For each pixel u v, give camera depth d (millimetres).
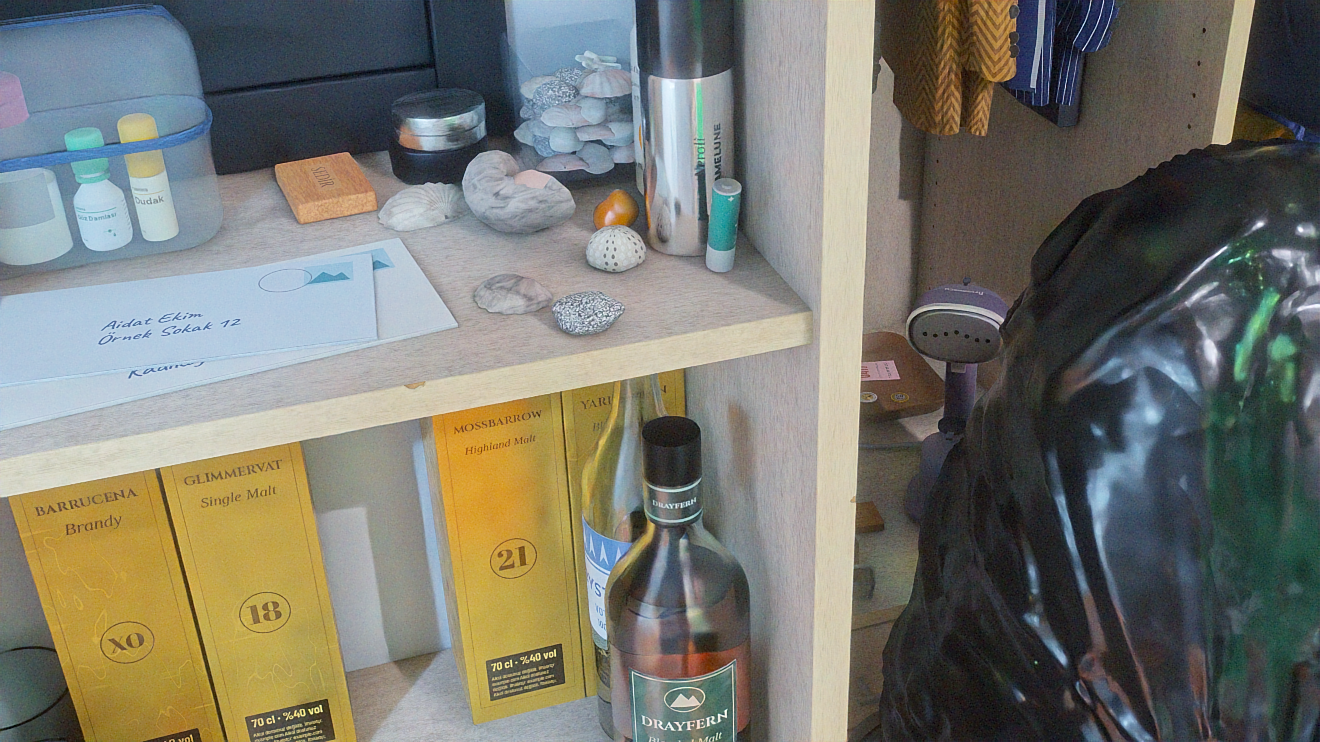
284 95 856
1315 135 1680
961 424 1626
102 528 863
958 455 1102
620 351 672
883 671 1144
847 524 753
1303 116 1527
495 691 1016
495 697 1019
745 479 854
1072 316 923
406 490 1021
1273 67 1558
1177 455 880
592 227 788
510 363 661
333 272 741
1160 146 1466
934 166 1960
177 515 875
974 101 1370
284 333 685
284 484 886
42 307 718
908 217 2021
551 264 750
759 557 855
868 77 633
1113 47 1513
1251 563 891
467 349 674
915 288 2082
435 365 662
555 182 735
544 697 1033
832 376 704
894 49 1549
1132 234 914
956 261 1949
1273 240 889
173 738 951
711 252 728
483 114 845
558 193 736
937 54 1345
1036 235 1734
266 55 842
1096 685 941
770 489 811
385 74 870
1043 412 928
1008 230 1797
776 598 837
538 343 676
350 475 1001
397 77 872
